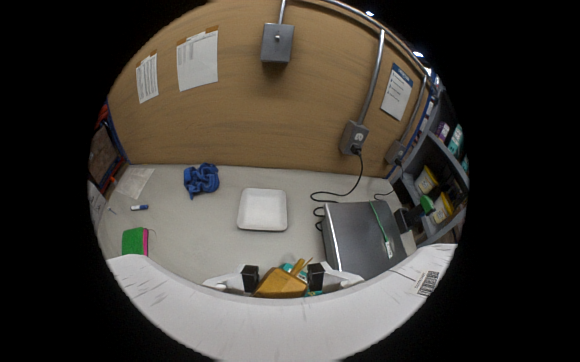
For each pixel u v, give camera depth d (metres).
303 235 0.338
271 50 0.174
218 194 0.400
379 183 0.537
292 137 0.412
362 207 0.302
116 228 0.160
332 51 0.184
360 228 0.257
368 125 0.353
